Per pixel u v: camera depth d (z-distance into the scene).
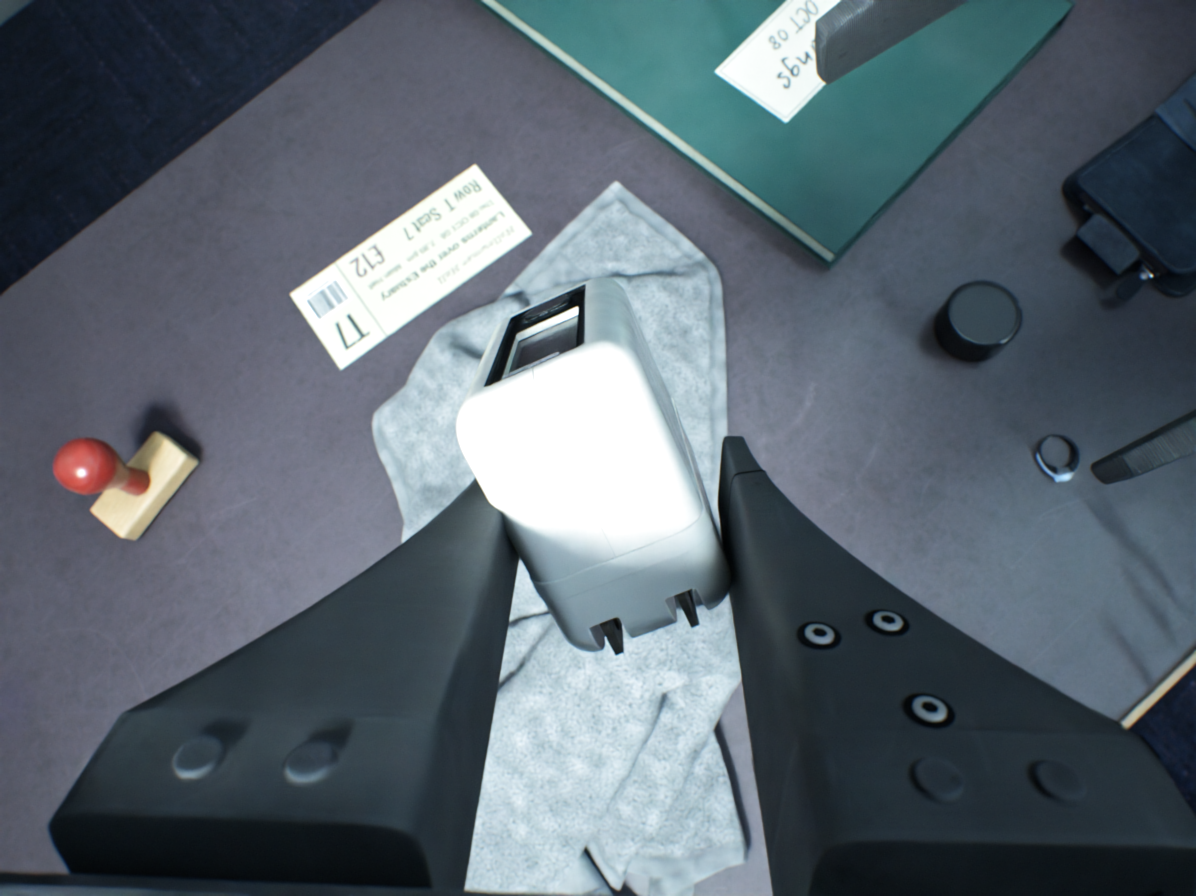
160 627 0.459
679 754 0.379
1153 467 0.114
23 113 1.710
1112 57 0.482
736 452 0.137
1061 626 0.408
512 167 0.508
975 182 0.472
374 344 0.487
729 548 0.132
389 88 0.533
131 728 0.081
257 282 0.507
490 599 0.109
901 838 0.069
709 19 0.497
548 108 0.515
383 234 0.505
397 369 0.482
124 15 1.746
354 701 0.084
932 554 0.423
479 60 0.530
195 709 0.083
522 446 0.115
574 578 0.123
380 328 0.489
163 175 0.535
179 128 1.655
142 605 0.463
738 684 0.418
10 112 1.715
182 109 1.666
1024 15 0.474
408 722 0.081
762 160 0.469
